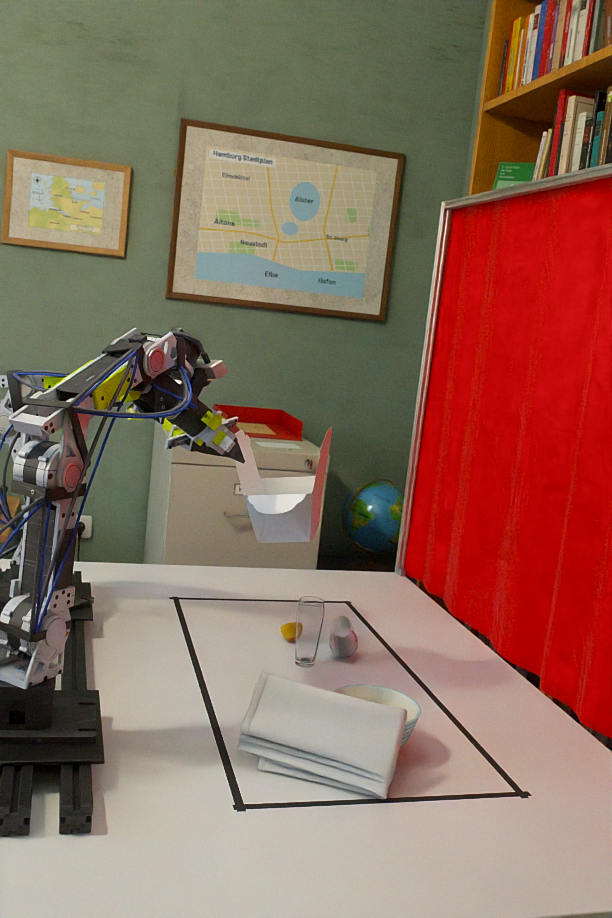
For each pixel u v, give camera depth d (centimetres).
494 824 125.9
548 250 188.0
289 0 303.0
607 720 158.8
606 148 185.6
